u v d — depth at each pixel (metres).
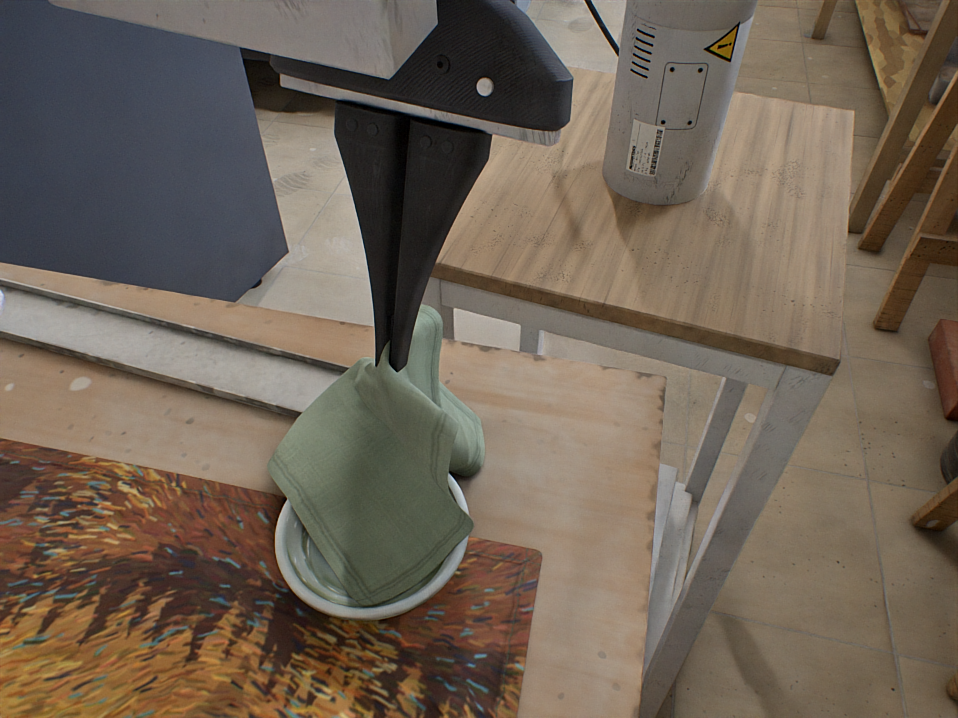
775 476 0.577
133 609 0.355
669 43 0.512
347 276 1.776
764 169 0.641
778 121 0.700
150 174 1.281
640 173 0.589
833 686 1.108
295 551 0.359
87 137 1.146
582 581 0.366
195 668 0.336
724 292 0.527
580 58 2.621
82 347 0.478
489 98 0.243
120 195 1.237
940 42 1.545
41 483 0.405
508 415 0.440
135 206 1.273
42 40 1.036
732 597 1.205
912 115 1.659
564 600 0.359
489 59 0.238
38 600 0.359
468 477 0.409
